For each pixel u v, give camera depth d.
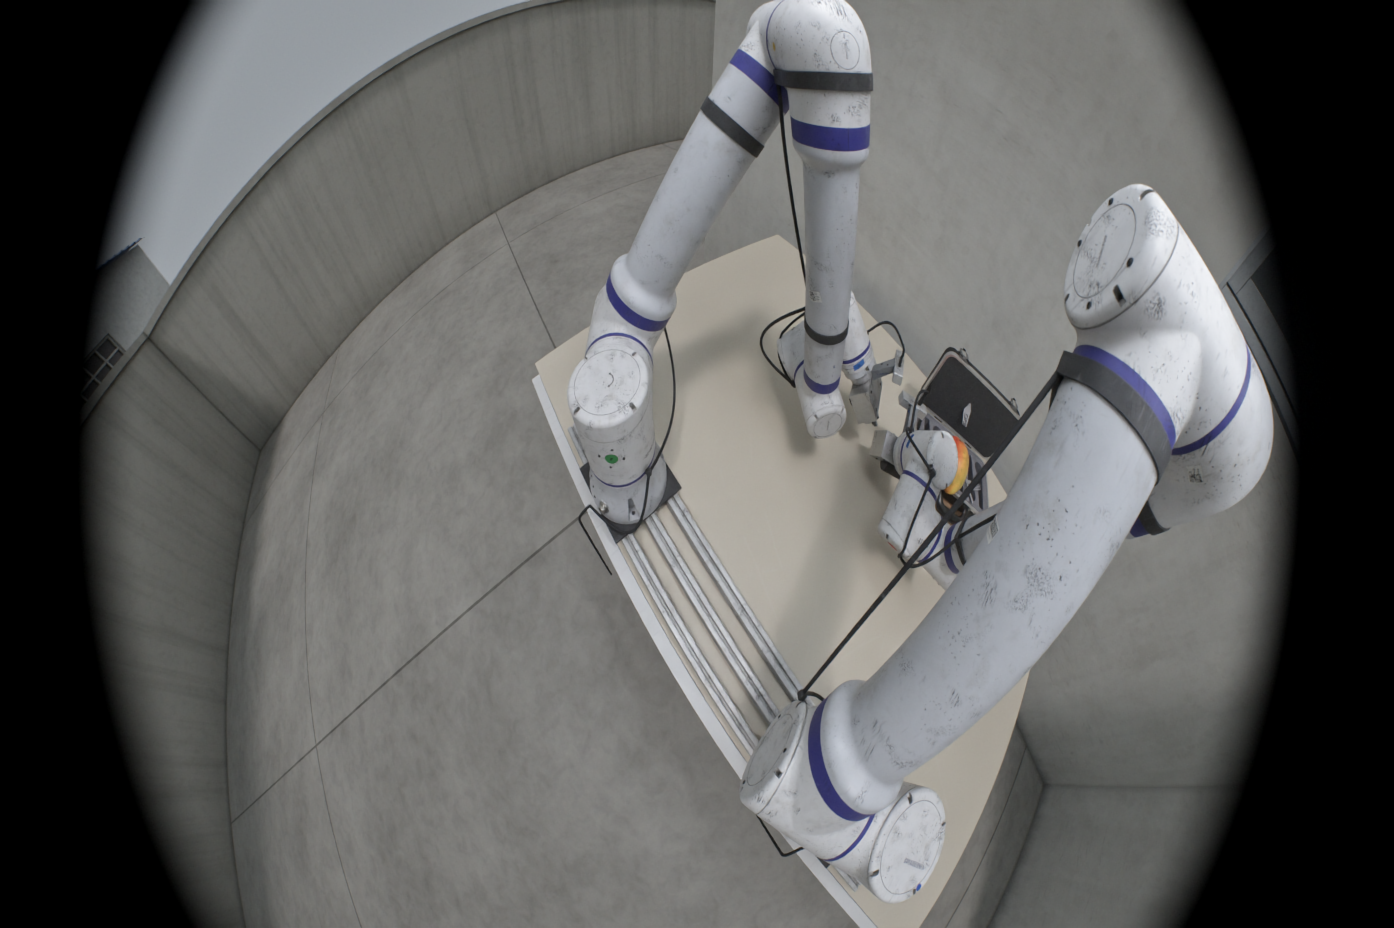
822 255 0.405
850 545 0.764
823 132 0.263
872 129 0.823
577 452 0.857
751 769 0.389
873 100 0.744
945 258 0.840
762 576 0.732
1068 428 0.114
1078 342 0.109
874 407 0.717
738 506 0.805
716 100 0.343
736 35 0.991
